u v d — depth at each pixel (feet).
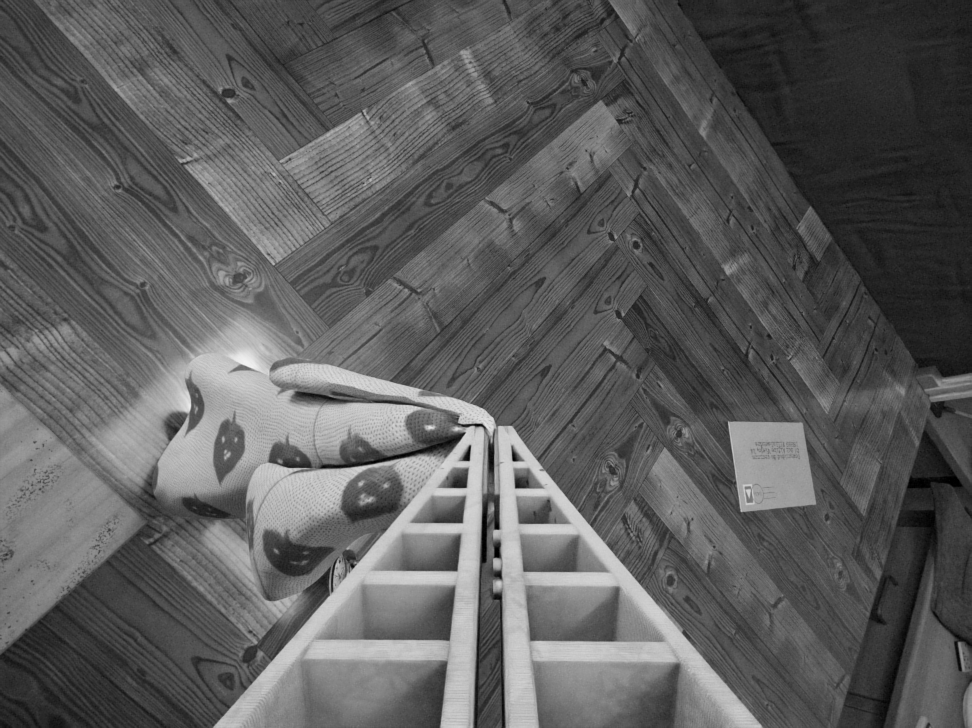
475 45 2.306
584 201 2.427
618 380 2.309
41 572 1.279
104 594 1.354
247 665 1.468
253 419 0.972
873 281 3.430
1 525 1.262
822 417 2.958
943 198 2.965
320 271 1.785
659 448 2.342
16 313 1.384
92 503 1.350
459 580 0.281
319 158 1.864
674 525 2.294
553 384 2.142
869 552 2.914
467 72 2.255
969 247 3.031
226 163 1.711
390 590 0.280
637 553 2.172
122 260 1.520
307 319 1.733
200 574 1.459
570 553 0.334
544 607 0.282
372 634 0.285
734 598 2.374
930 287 3.267
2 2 1.508
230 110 1.751
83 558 1.321
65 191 1.488
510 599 0.265
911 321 3.456
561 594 0.280
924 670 3.457
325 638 0.245
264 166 1.767
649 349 2.434
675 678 0.228
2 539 1.258
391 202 1.962
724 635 2.303
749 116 3.221
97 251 1.496
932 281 3.240
